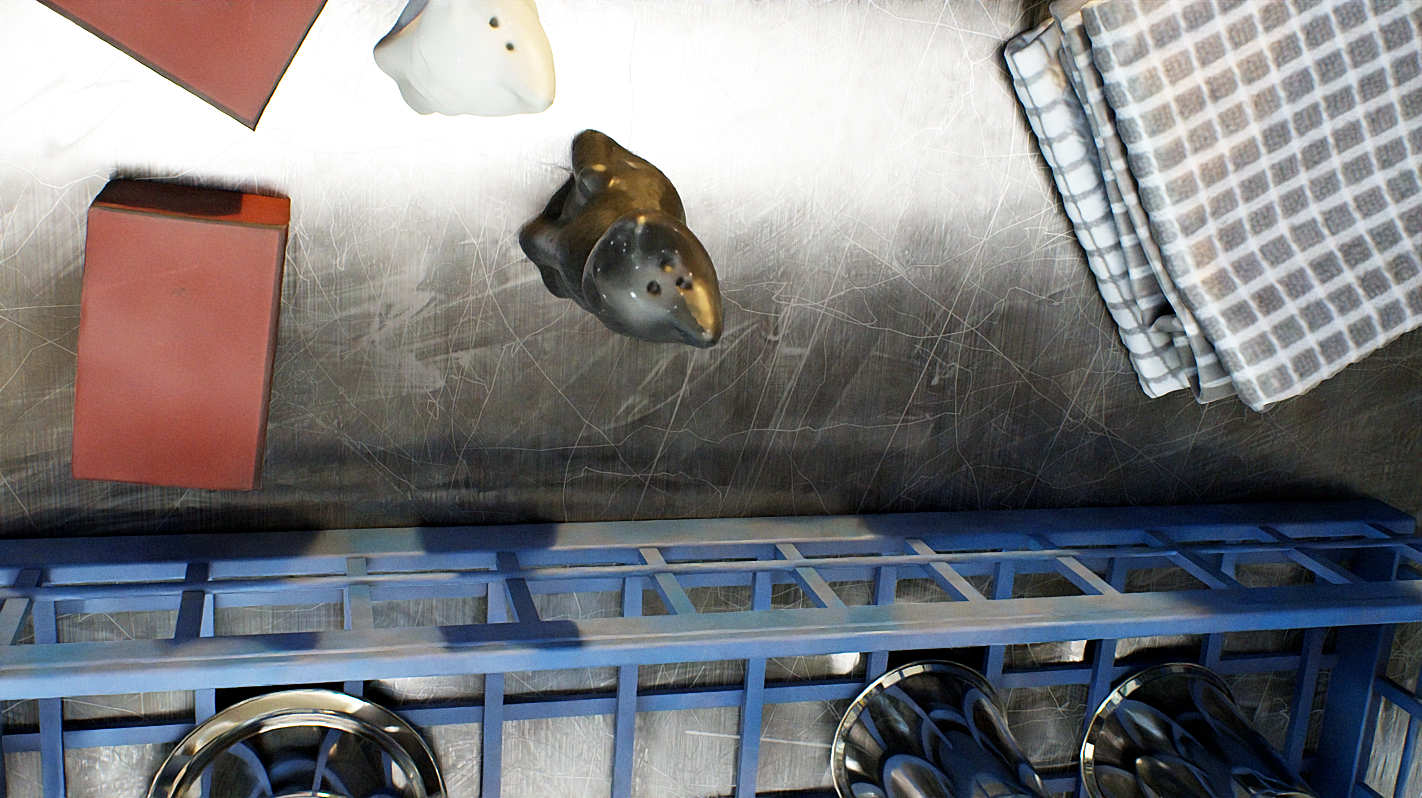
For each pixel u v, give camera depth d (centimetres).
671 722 52.1
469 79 34.4
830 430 50.6
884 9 47.1
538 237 44.4
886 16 47.2
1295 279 46.0
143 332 39.1
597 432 48.5
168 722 47.2
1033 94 46.9
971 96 48.7
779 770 53.8
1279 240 46.1
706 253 37.6
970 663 54.7
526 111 34.7
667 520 49.7
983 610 43.9
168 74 37.5
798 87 47.1
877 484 51.7
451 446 47.4
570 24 44.8
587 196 42.7
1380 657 56.5
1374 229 46.2
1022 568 53.6
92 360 39.0
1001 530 50.9
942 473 52.2
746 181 47.5
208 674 37.2
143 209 38.7
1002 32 48.3
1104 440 53.5
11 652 37.2
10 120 41.6
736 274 48.3
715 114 46.6
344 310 45.4
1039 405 52.5
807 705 53.4
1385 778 61.4
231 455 40.5
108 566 43.2
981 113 48.9
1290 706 59.1
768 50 46.5
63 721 46.6
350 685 47.8
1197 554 55.5
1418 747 61.4
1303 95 44.6
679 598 43.7
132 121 42.4
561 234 42.2
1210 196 45.1
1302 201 46.0
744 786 52.7
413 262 45.5
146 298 38.9
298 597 47.0
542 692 50.5
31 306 43.0
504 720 50.0
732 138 47.0
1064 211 50.7
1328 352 45.8
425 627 40.2
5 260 42.5
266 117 43.3
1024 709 55.8
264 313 39.7
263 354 40.0
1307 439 55.8
